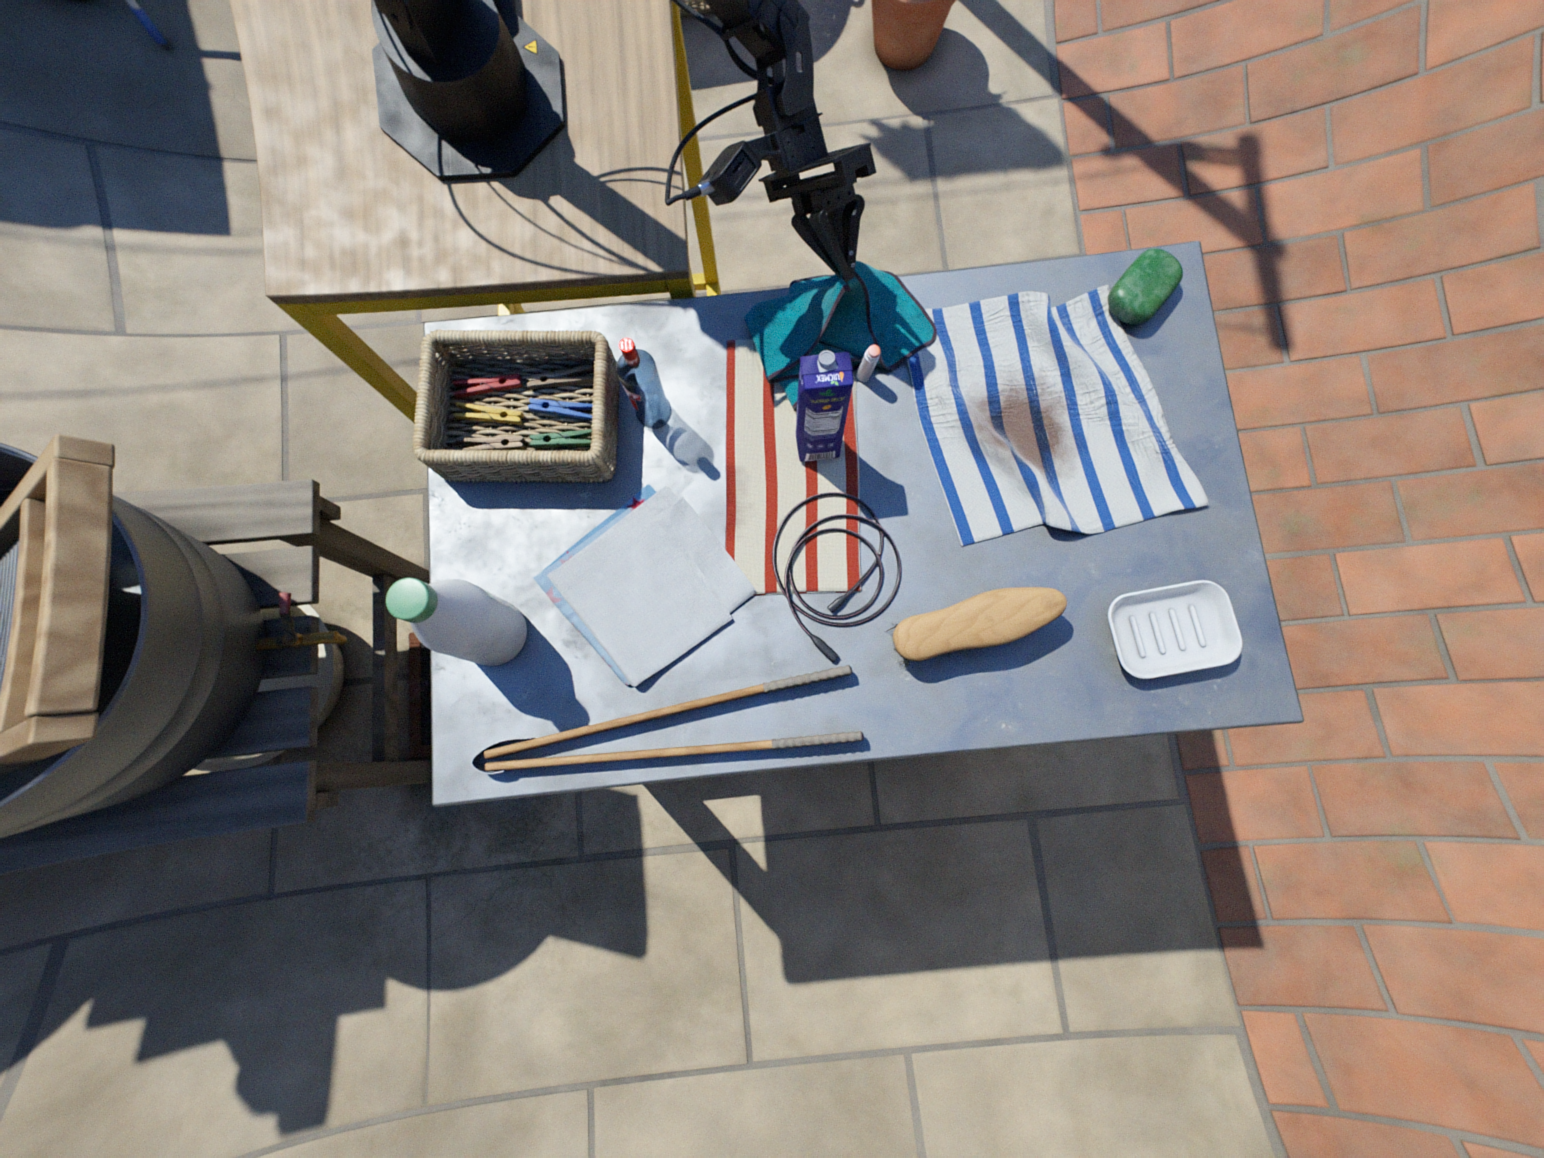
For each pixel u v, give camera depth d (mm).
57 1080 1572
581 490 896
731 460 898
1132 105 1906
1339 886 1583
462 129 918
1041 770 1629
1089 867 1595
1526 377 1763
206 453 1786
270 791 1195
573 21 971
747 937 1580
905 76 1935
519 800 1636
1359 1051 1536
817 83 1937
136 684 977
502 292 930
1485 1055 1540
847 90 1932
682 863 1607
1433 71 1891
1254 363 1785
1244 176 1866
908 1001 1555
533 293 935
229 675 1138
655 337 929
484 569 881
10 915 1622
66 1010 1590
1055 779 1625
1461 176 1846
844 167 717
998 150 1895
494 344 878
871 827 1617
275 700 1220
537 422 903
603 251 917
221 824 1188
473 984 1573
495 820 1629
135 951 1602
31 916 1620
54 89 1930
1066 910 1581
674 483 896
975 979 1560
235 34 1964
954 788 1625
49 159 1904
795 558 875
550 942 1584
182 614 1042
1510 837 1600
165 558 1048
